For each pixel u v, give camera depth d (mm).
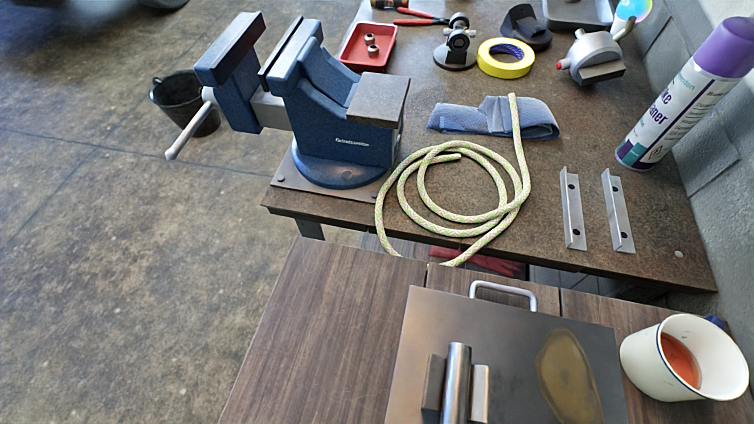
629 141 578
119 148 1888
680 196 562
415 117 681
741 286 445
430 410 344
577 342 396
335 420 397
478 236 528
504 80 741
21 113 2069
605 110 681
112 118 2027
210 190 1712
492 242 522
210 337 1313
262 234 1564
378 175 581
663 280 483
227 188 1716
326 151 570
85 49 2445
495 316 416
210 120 1874
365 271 500
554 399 365
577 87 723
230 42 476
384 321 459
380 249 1333
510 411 360
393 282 489
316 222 588
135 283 1443
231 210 1641
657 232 526
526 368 383
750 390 411
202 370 1249
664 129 520
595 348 393
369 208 561
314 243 527
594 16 872
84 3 2829
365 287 486
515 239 524
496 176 580
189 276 1456
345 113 501
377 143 525
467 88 728
